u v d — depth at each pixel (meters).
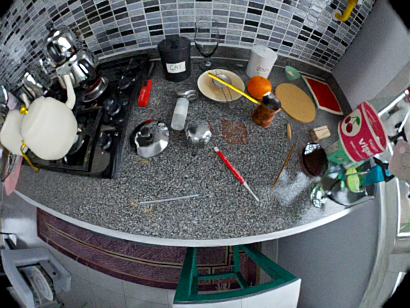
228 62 0.487
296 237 0.731
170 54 0.333
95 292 0.717
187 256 0.547
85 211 0.287
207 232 0.287
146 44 0.435
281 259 0.829
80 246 0.910
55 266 0.665
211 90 0.422
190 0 0.283
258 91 0.374
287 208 0.304
